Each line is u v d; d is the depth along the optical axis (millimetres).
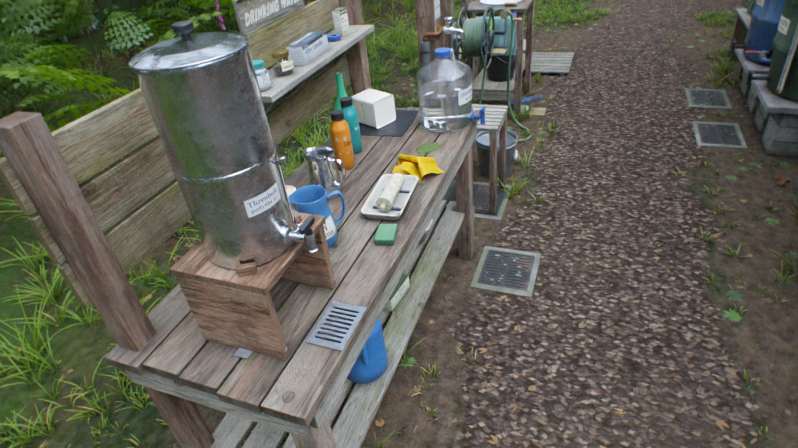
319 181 1735
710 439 1737
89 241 1104
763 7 3468
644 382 1953
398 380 2087
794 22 2896
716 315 2188
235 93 931
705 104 3923
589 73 4727
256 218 1063
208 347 1259
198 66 868
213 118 923
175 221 1429
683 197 2935
